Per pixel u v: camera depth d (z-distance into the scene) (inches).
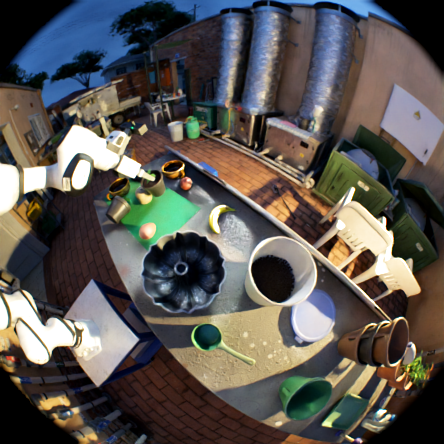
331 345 12.64
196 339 13.74
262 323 15.79
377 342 6.31
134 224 23.90
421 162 30.85
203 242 19.85
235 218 25.31
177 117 151.26
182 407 20.58
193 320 15.93
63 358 16.00
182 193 28.57
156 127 134.63
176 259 20.55
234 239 22.98
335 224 42.58
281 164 85.69
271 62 63.16
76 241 53.61
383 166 57.53
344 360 10.55
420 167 34.58
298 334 14.12
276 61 62.45
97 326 15.59
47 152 60.20
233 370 12.07
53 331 6.52
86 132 8.89
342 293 17.18
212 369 12.12
